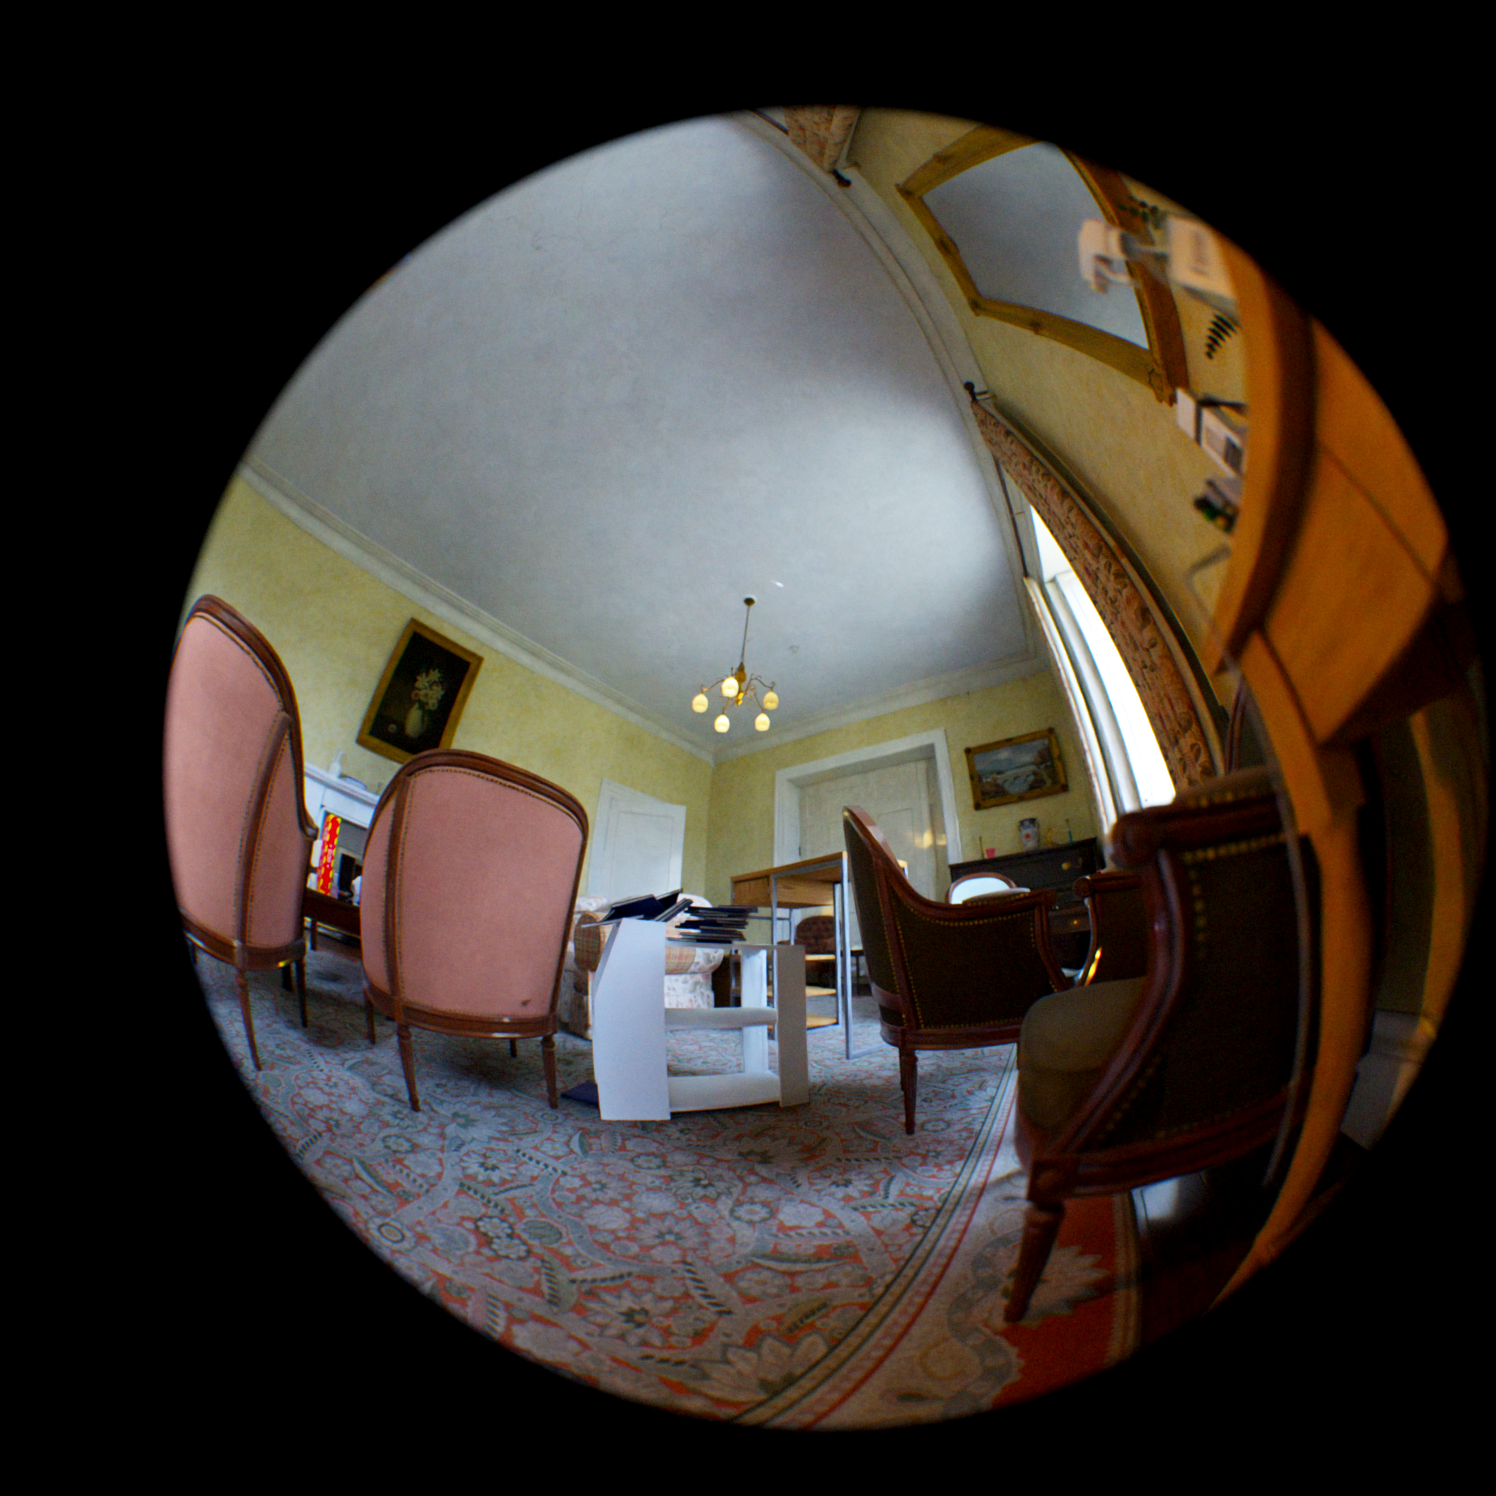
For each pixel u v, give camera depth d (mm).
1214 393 265
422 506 1902
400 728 2489
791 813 5821
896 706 5379
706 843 6253
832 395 1971
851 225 767
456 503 2057
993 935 885
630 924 1002
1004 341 1004
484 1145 385
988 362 1372
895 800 5342
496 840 730
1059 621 2854
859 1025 2273
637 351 1470
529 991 748
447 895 609
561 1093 799
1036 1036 410
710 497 2690
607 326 1224
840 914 5157
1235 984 193
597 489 2426
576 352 1329
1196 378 280
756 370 1764
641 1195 431
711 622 4029
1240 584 158
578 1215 303
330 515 1249
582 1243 232
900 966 928
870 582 3619
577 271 730
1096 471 1023
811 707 5639
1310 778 139
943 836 4849
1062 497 1185
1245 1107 136
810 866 2068
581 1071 1046
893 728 5308
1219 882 232
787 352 1657
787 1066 1064
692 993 2145
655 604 3710
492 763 740
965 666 4811
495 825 733
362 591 1991
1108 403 662
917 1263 279
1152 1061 217
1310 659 124
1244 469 99
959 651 4550
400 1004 453
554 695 4341
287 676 275
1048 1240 168
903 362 1718
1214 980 206
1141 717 2162
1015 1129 354
